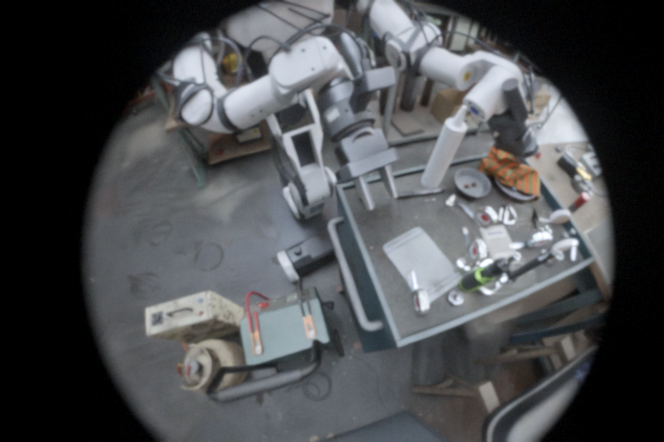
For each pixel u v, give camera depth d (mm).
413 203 614
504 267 383
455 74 451
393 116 1969
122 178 1829
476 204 619
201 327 1009
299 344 795
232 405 1168
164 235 1589
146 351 1257
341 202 590
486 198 629
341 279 1238
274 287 1450
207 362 956
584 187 674
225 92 445
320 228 1437
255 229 1620
